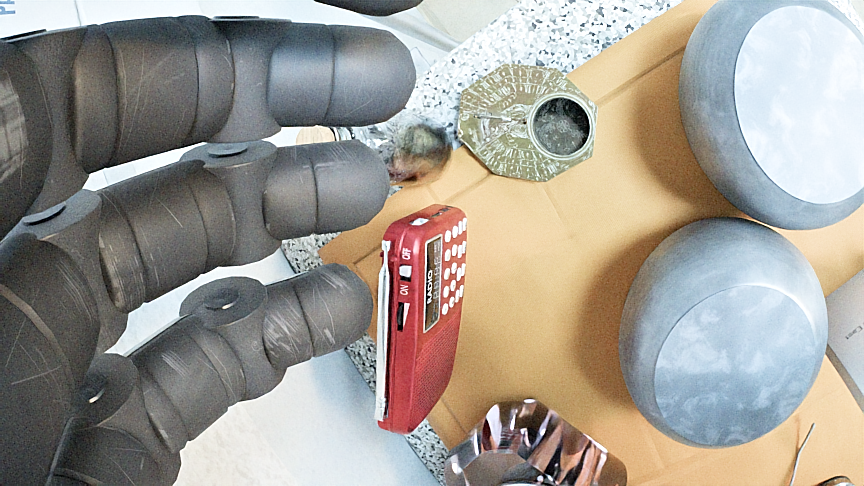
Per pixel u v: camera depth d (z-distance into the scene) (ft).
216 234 0.263
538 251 0.871
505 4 3.488
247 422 0.832
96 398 0.210
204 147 0.302
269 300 0.315
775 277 0.497
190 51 0.184
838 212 0.442
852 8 0.498
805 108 0.422
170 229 0.235
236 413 0.823
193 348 0.267
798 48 0.404
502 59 0.817
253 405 0.864
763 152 0.462
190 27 0.189
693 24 0.653
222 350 0.280
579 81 0.764
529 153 0.803
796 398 0.499
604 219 0.808
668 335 0.565
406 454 1.118
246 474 0.766
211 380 0.267
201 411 0.260
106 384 0.222
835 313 0.591
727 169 0.518
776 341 0.501
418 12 3.433
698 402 0.565
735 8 0.451
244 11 1.516
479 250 0.917
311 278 0.334
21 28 0.450
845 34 0.364
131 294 0.222
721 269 0.535
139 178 0.237
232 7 1.466
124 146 0.174
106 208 0.210
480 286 0.934
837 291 0.632
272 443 0.850
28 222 0.176
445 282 0.820
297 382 0.983
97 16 0.597
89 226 0.193
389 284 0.731
